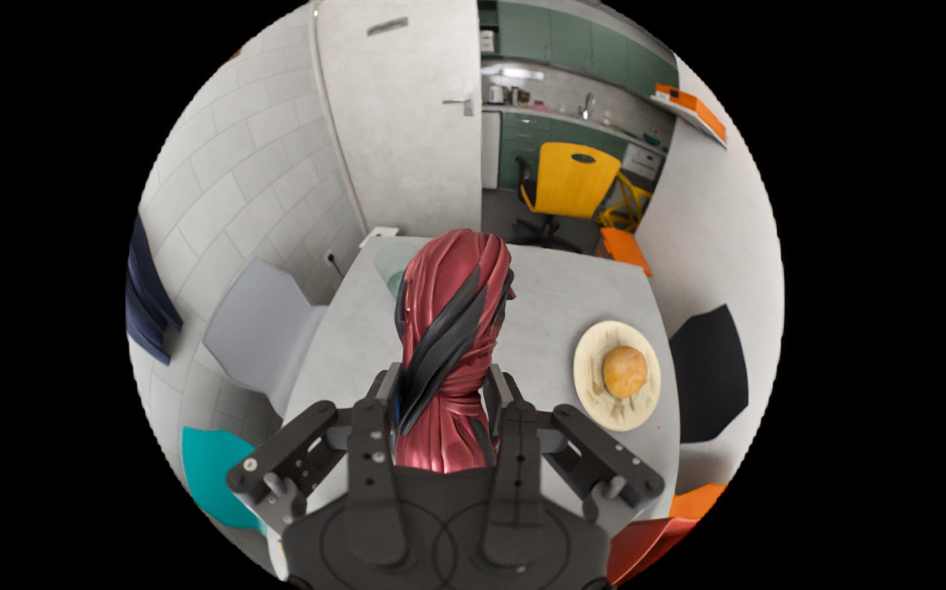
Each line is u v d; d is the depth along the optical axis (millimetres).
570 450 72
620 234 942
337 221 1211
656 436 217
